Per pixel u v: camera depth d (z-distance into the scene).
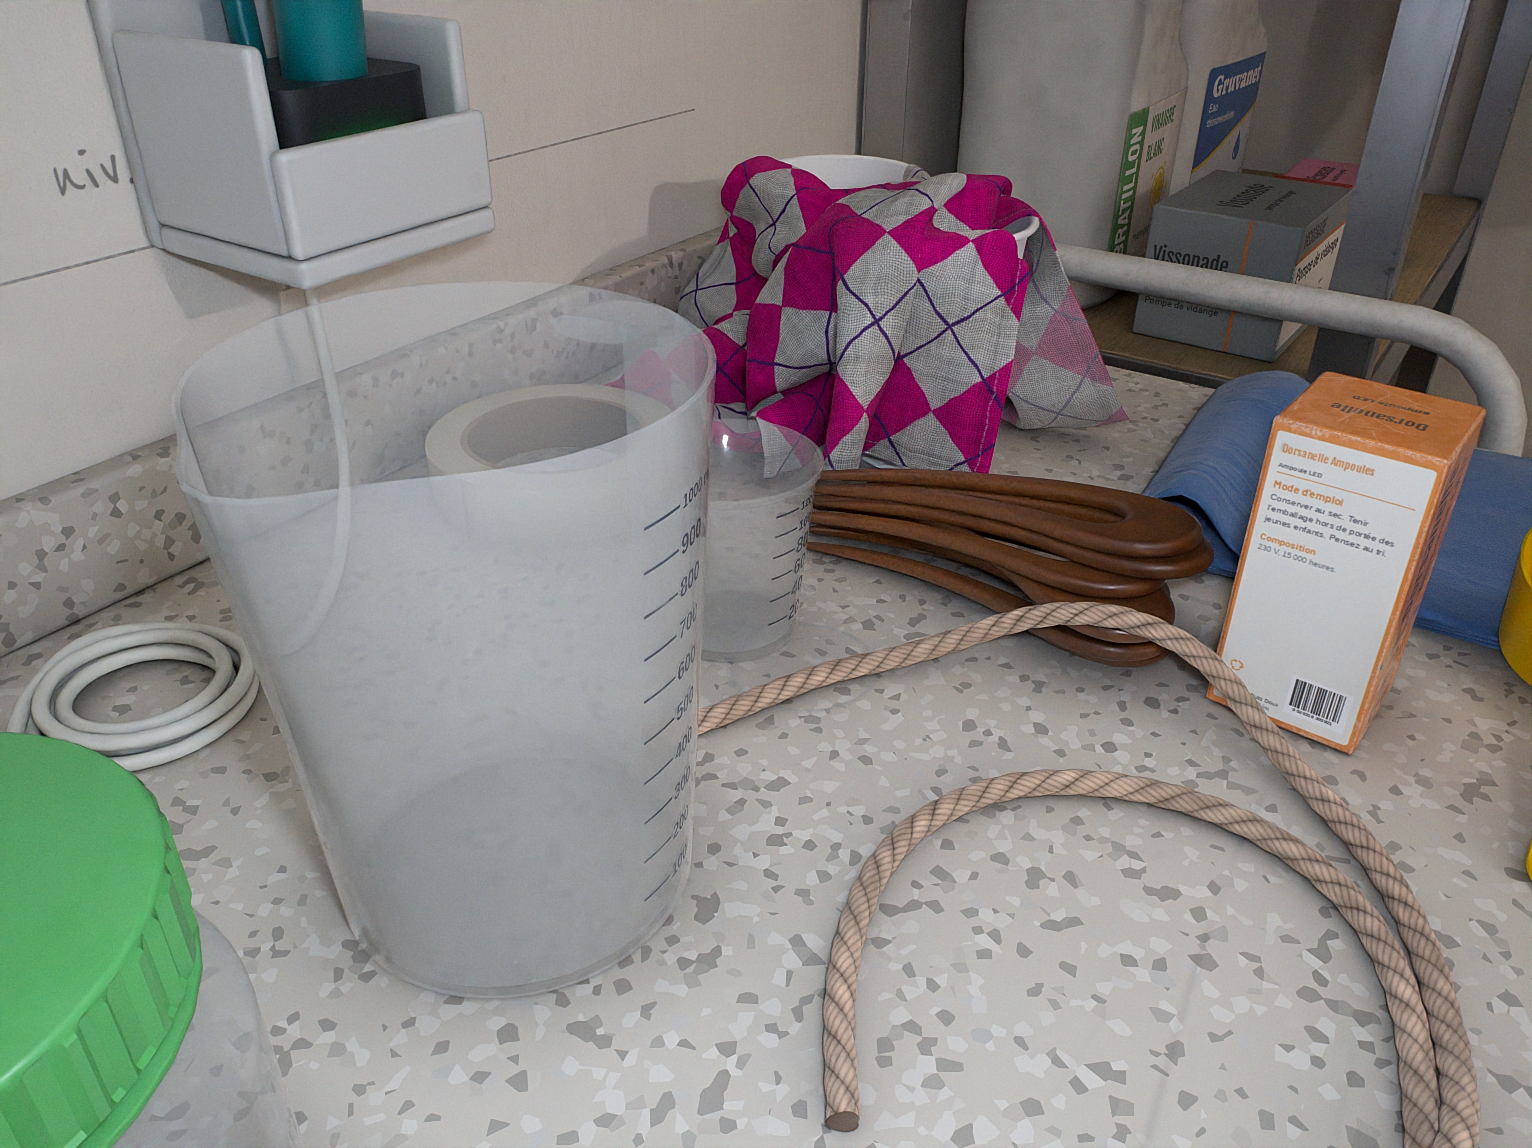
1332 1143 0.266
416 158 0.418
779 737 0.388
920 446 0.518
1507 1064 0.284
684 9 0.647
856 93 0.818
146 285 0.445
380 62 0.434
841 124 0.813
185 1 0.416
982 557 0.437
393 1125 0.270
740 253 0.672
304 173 0.383
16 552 0.417
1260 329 0.775
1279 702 0.387
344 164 0.394
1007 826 0.353
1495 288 1.200
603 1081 0.280
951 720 0.396
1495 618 0.437
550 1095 0.276
